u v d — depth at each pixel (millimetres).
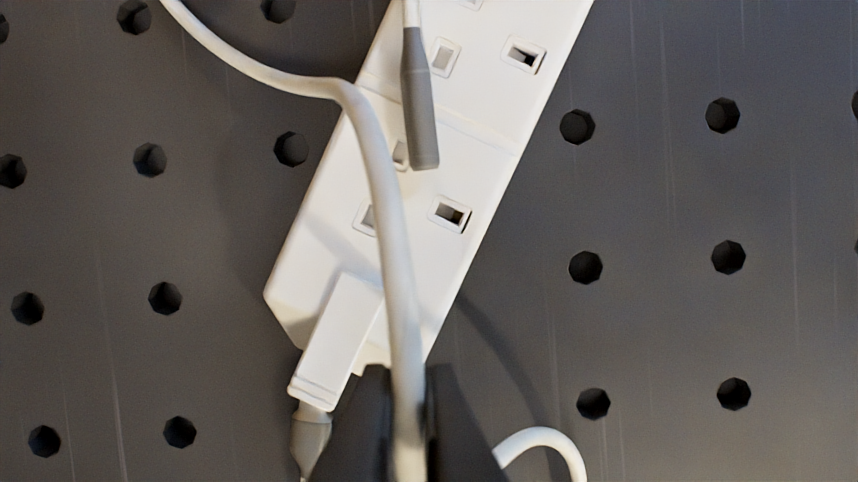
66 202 240
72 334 244
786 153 234
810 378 240
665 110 233
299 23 233
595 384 242
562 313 240
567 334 241
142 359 244
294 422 233
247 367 243
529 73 202
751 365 240
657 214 237
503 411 243
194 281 241
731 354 240
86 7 234
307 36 233
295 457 235
